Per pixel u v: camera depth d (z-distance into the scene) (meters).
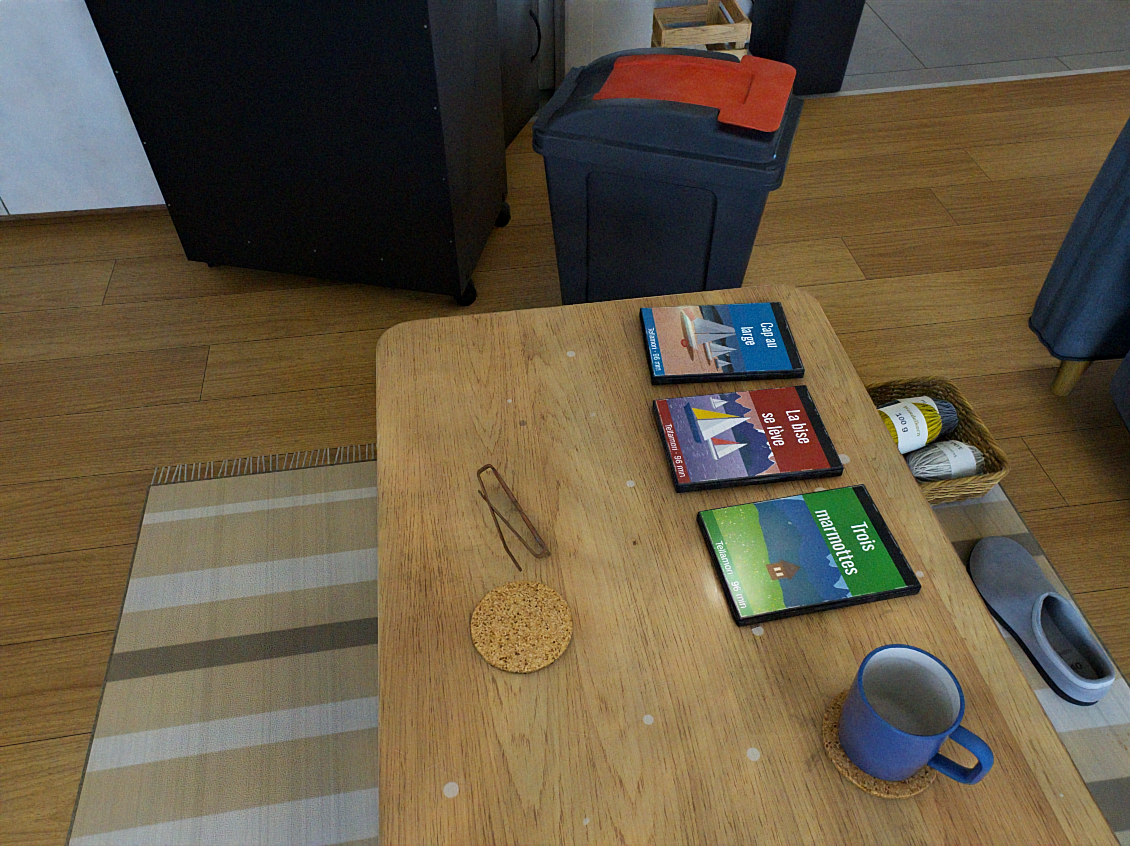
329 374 1.726
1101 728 1.236
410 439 1.035
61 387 1.701
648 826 0.740
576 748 0.784
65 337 1.798
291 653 1.311
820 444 1.010
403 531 0.945
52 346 1.780
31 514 1.495
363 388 1.699
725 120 1.385
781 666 0.838
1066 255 1.500
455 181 1.651
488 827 0.739
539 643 0.847
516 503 0.928
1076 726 1.238
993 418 1.643
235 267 1.957
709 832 0.737
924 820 0.744
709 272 1.598
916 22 2.805
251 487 1.526
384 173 1.623
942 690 0.742
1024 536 1.455
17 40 1.744
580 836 0.734
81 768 1.205
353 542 1.447
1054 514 1.493
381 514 0.960
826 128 2.367
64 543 1.455
